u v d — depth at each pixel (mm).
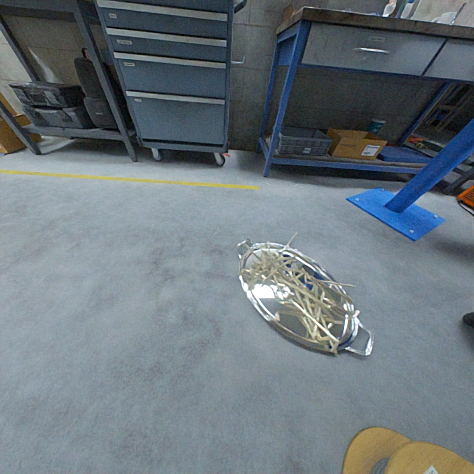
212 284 629
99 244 723
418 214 1047
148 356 464
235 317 552
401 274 724
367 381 459
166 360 461
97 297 566
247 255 731
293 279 634
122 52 908
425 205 1155
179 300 578
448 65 812
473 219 1074
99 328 503
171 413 392
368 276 705
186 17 764
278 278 632
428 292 671
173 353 473
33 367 431
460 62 804
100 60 895
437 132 3027
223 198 1040
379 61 803
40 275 606
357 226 938
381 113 1415
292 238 809
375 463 357
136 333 500
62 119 1170
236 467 346
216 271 670
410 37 745
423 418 416
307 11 680
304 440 378
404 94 1318
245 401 415
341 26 722
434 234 936
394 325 570
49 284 585
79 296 564
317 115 1429
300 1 991
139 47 835
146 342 486
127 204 930
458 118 3138
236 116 1438
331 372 468
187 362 461
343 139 1141
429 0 986
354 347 515
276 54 1126
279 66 1202
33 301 543
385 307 614
